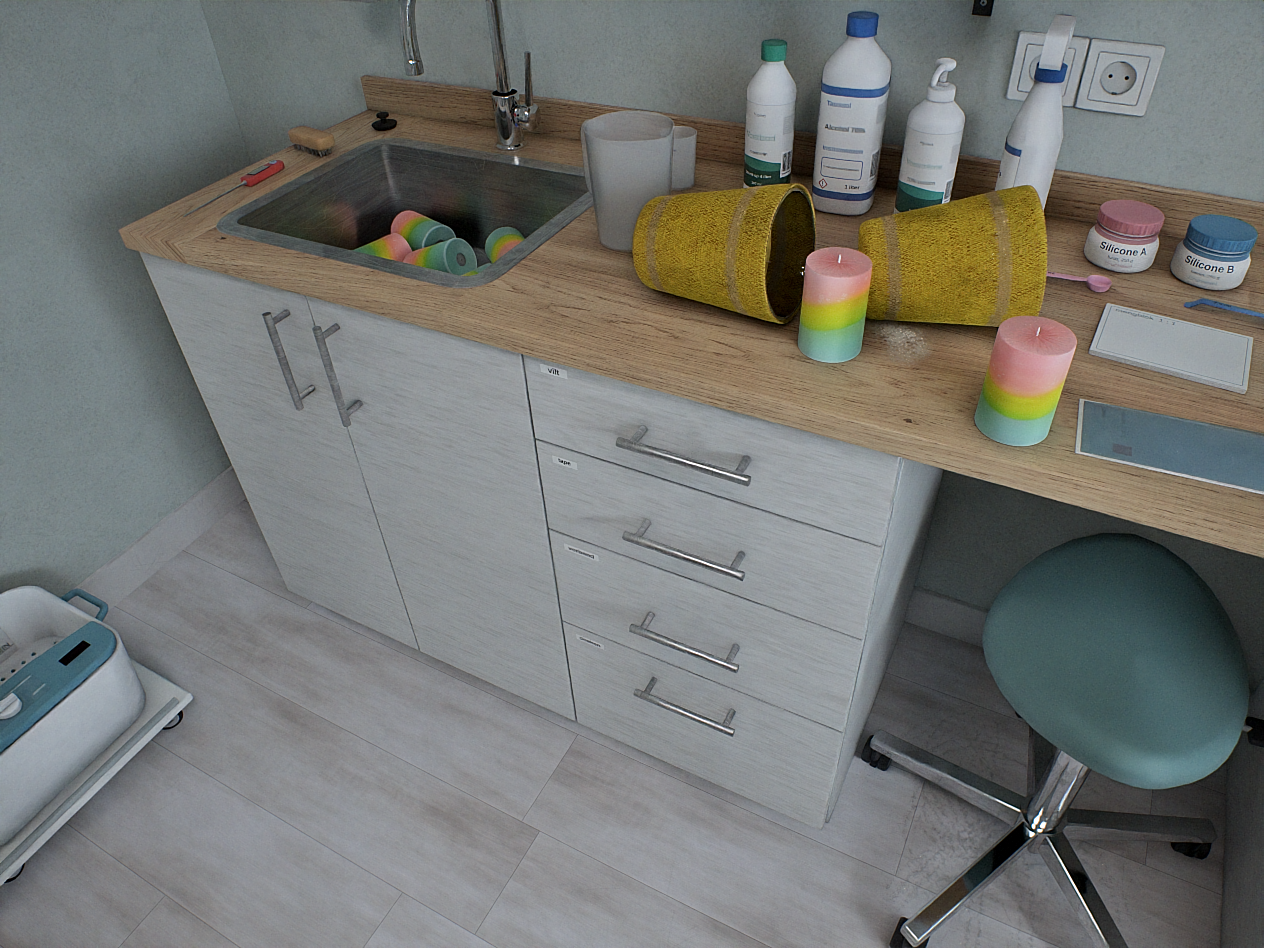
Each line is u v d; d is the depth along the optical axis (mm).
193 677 1737
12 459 1612
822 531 966
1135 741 923
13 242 1506
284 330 1228
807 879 1385
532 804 1504
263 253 1167
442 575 1434
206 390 1443
